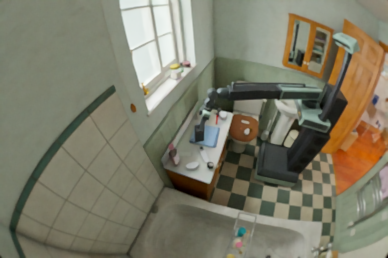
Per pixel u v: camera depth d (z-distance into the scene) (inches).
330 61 41.65
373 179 21.14
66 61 11.33
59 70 10.83
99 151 19.45
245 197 59.91
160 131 36.35
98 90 17.47
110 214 22.85
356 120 44.13
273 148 65.11
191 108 53.44
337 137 56.88
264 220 34.01
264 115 80.74
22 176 7.09
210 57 62.85
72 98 13.72
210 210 38.91
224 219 41.59
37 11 4.37
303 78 55.01
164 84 38.46
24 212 5.88
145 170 33.37
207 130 48.63
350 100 40.39
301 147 46.85
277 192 58.75
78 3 8.88
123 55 19.86
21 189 6.56
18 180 6.37
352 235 18.89
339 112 28.93
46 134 10.81
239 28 53.67
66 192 13.53
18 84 5.99
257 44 55.61
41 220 8.29
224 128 49.13
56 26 7.95
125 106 23.67
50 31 7.54
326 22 30.87
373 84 26.04
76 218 14.70
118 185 24.72
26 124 7.92
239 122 69.65
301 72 54.06
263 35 51.32
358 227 18.06
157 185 40.98
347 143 59.88
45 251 5.86
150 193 37.72
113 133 21.81
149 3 24.43
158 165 38.98
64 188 13.25
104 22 14.06
